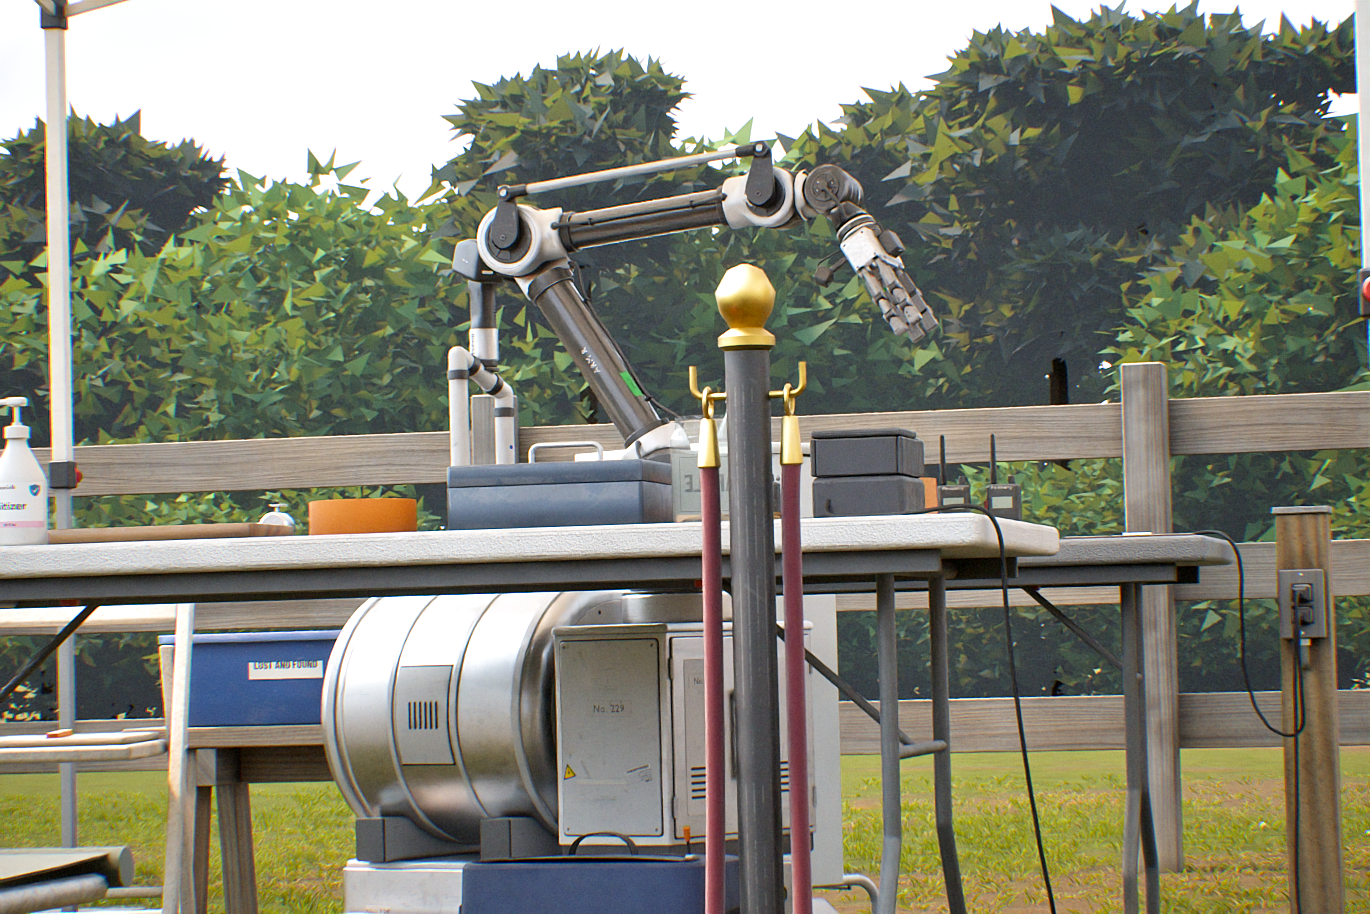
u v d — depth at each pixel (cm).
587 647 586.6
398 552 518.5
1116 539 647.3
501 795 599.3
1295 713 651.8
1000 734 934.4
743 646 417.4
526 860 551.7
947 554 543.1
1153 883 679.9
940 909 807.0
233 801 713.5
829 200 589.5
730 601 593.6
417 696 604.5
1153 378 919.6
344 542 520.4
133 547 527.5
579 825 586.6
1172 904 788.7
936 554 504.9
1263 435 923.0
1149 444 919.1
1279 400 922.5
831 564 508.1
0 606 600.7
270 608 979.4
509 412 652.9
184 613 650.6
